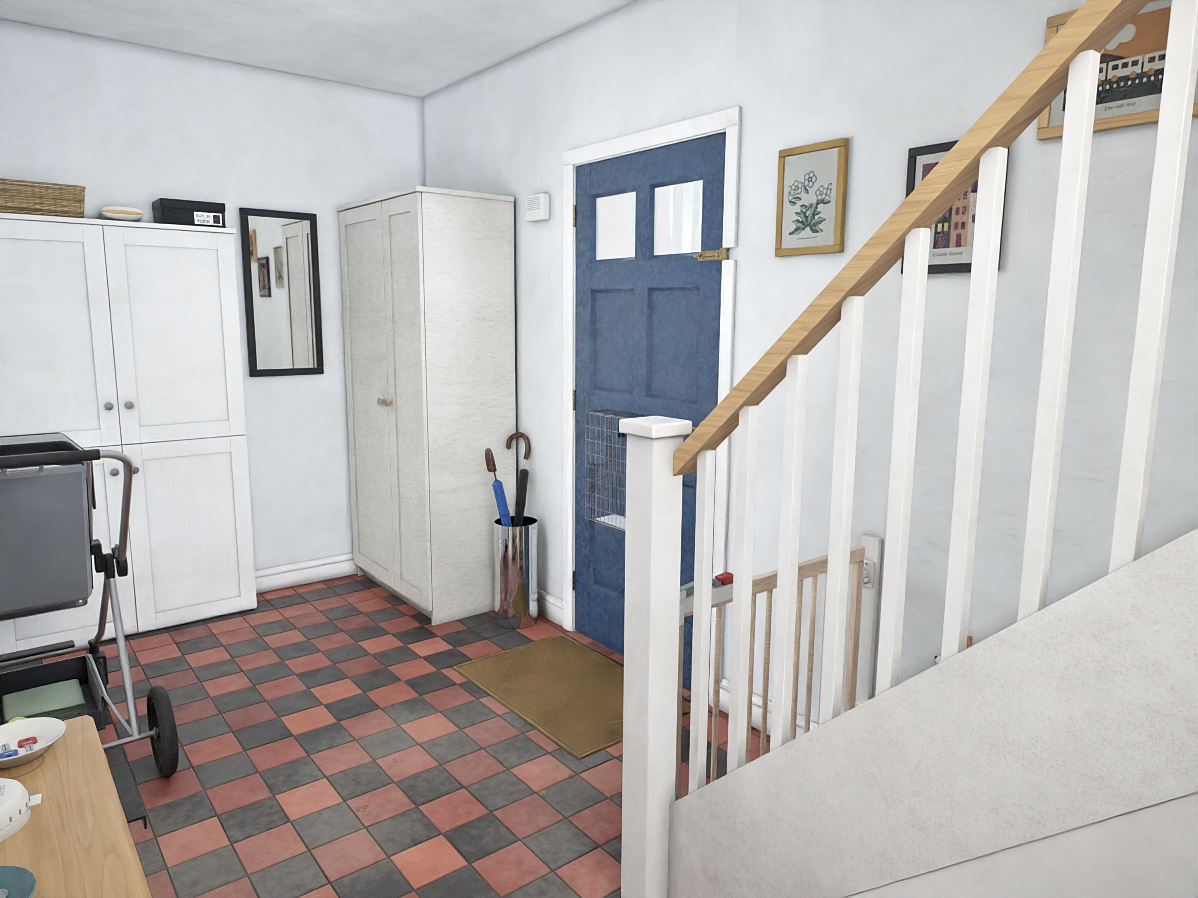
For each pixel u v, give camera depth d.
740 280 2.647
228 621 3.678
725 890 1.732
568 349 3.408
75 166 3.355
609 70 3.063
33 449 2.408
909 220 1.247
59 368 3.219
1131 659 1.069
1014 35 1.910
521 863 2.075
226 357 3.597
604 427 3.289
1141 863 1.084
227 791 2.375
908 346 1.285
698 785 1.781
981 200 1.173
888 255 1.301
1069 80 1.068
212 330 3.554
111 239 3.267
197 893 1.959
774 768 1.588
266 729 2.729
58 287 3.183
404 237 3.488
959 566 1.251
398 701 2.933
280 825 2.224
